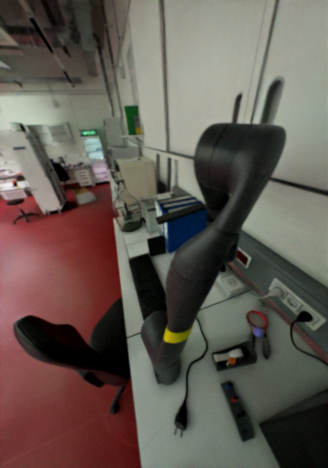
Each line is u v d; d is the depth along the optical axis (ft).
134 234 4.260
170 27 1.849
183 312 0.933
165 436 1.420
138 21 2.576
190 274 0.831
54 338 1.536
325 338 1.730
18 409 3.664
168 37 1.942
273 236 2.300
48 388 3.940
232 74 1.202
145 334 1.213
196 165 0.741
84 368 1.693
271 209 2.228
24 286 6.780
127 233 4.369
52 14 10.491
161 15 1.911
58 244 9.324
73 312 5.617
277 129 0.566
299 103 0.797
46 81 14.631
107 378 2.117
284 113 0.872
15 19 10.668
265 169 0.598
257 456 1.304
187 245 0.863
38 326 1.635
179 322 0.966
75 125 17.515
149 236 4.118
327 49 0.662
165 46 2.063
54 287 6.625
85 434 3.291
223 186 0.717
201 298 0.902
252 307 2.368
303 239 1.913
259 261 2.382
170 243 3.368
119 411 3.533
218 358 1.706
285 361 1.809
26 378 4.135
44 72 14.772
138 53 2.948
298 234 1.955
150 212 3.930
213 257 0.777
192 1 1.417
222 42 1.219
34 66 14.394
